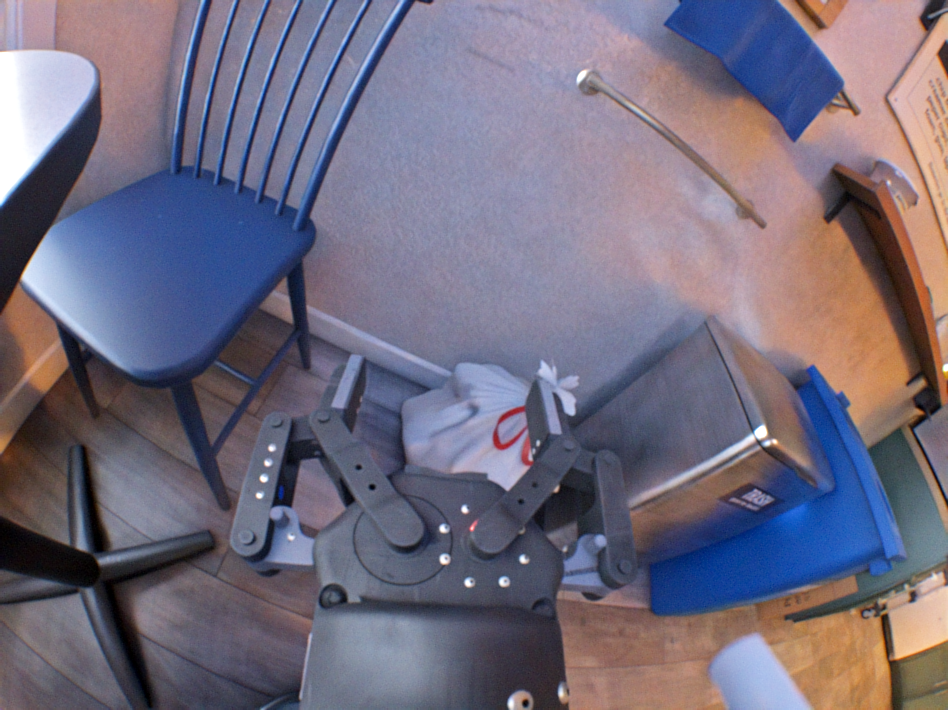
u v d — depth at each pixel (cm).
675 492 53.0
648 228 58.7
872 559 34.3
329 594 8.3
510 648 6.1
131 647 31.7
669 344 76.1
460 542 10.3
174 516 51.3
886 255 40.4
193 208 43.3
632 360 81.7
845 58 24.1
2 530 14.5
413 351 93.3
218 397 70.9
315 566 9.0
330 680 5.4
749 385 46.2
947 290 38.6
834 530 45.0
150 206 39.3
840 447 51.4
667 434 59.7
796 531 54.1
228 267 40.2
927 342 41.2
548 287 72.5
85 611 30.1
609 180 54.4
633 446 67.4
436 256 72.1
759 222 45.6
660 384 67.6
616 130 48.1
